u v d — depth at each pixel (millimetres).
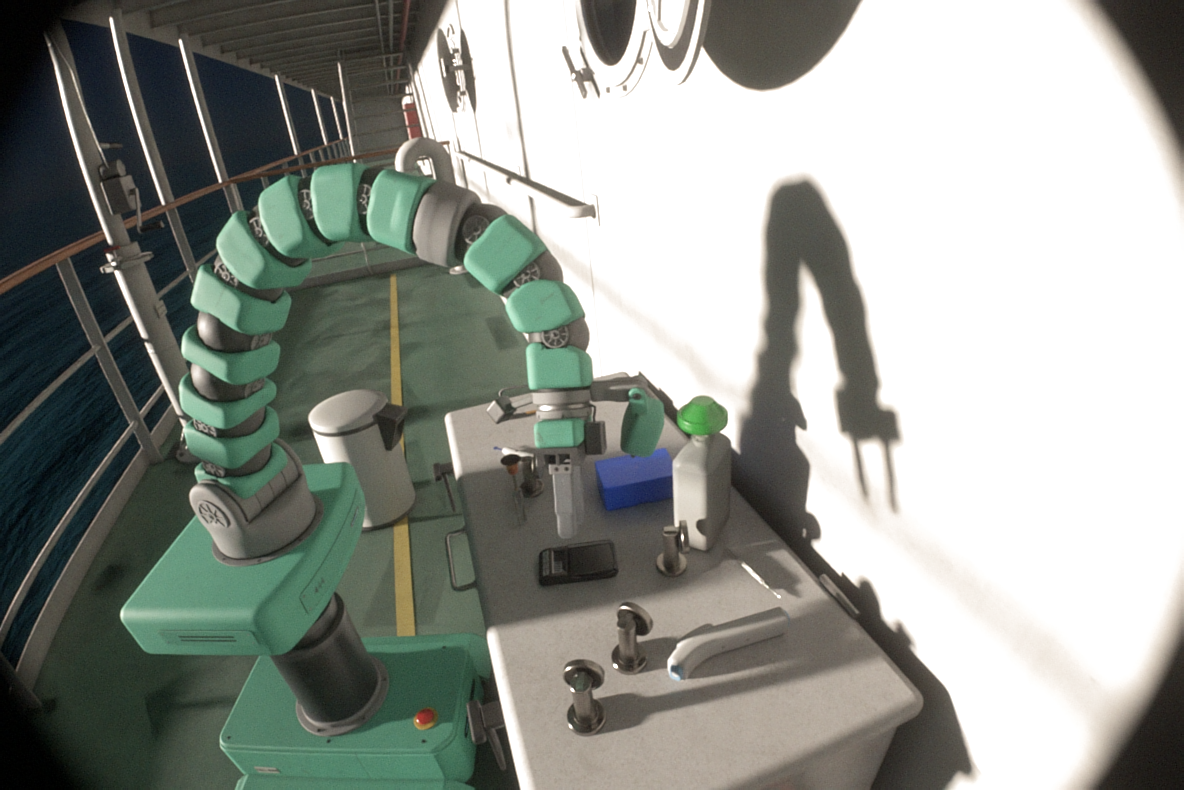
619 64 1107
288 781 1048
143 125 2957
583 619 796
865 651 694
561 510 608
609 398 624
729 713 647
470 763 1086
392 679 1138
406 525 1950
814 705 641
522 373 2938
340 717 1035
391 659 1184
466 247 607
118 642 1556
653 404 642
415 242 611
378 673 1132
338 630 988
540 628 790
